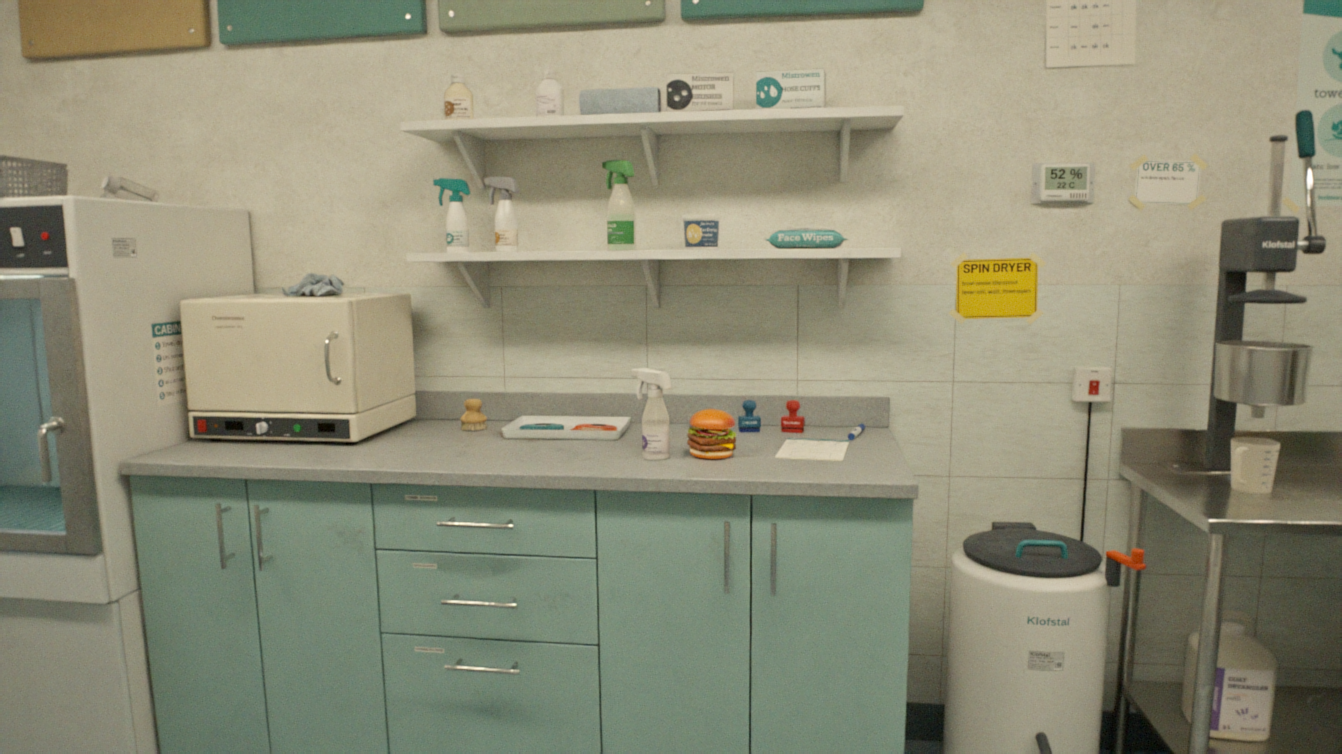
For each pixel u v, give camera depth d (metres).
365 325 2.124
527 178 2.335
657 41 2.239
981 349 2.236
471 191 2.360
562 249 2.348
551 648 1.894
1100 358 2.199
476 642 1.917
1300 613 2.216
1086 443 2.219
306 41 2.365
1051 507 2.267
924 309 2.242
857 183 2.221
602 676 1.887
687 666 1.857
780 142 2.233
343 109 2.377
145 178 2.486
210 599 1.996
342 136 2.388
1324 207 2.077
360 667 1.966
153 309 2.076
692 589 1.832
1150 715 2.081
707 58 2.228
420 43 2.323
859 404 2.282
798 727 1.843
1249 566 2.218
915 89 2.170
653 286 2.223
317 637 1.970
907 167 2.199
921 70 2.162
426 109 2.346
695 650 1.850
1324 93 2.041
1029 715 1.886
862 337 2.273
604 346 2.370
